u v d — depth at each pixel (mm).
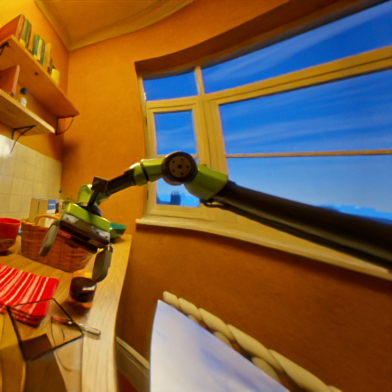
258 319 570
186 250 701
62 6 1137
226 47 858
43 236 488
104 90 1256
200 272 652
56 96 994
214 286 623
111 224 924
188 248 697
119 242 753
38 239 497
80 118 1353
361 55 668
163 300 709
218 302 613
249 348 517
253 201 172
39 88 933
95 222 270
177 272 702
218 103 830
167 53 947
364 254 151
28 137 998
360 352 505
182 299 619
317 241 158
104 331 203
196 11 889
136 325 752
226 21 796
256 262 582
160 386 224
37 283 334
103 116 1225
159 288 732
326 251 602
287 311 549
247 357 537
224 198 188
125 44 1181
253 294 578
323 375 523
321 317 528
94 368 159
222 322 554
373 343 500
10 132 868
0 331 192
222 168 766
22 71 796
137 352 730
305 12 751
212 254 641
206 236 664
